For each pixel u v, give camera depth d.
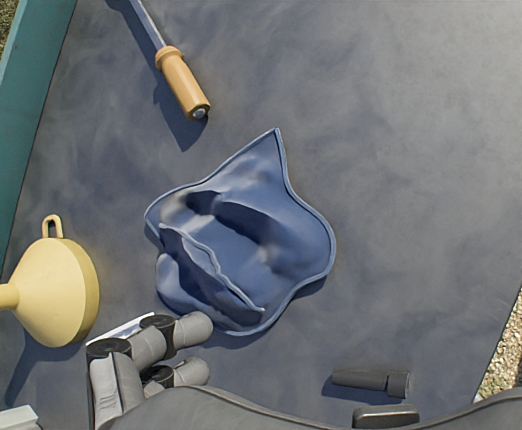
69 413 0.445
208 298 0.342
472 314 0.286
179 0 0.404
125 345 0.155
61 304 0.406
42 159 0.477
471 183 0.290
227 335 0.365
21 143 0.472
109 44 0.441
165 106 0.404
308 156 0.342
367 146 0.322
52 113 0.474
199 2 0.394
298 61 0.349
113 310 0.421
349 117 0.329
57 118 0.469
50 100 0.477
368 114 0.323
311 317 0.335
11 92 0.440
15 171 0.476
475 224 0.288
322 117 0.338
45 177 0.473
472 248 0.288
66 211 0.455
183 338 0.181
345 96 0.331
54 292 0.404
